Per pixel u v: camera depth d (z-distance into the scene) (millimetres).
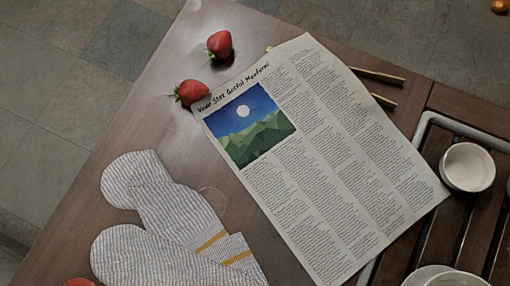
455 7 1403
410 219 449
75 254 442
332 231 437
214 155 472
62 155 1278
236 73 504
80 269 437
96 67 1372
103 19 1430
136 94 500
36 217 1220
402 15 1399
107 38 1406
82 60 1382
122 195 456
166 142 479
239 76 502
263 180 461
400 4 1413
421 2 1413
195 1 539
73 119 1315
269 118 484
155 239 431
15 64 1385
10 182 1256
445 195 458
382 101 476
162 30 1409
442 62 1340
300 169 464
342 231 437
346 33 1384
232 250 430
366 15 1404
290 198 452
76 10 1446
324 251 431
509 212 451
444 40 1365
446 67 1334
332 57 493
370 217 444
